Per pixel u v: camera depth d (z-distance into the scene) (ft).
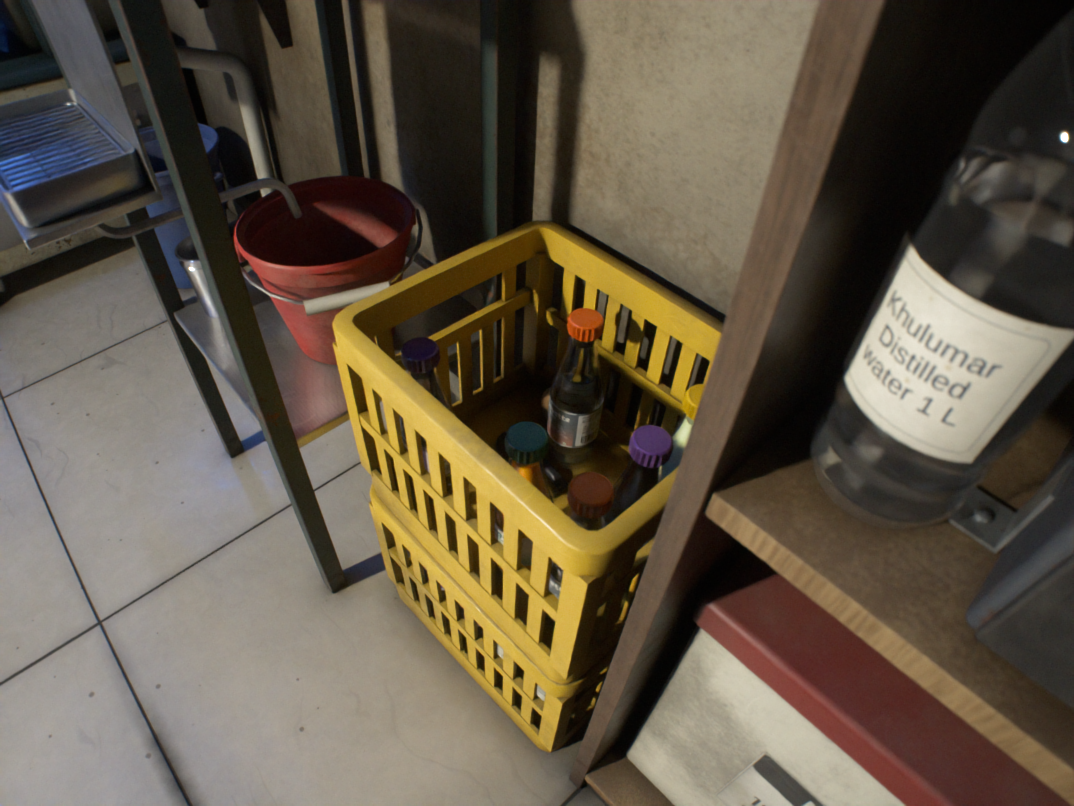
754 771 1.647
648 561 1.242
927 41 0.608
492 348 2.506
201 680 2.758
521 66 2.101
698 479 1.009
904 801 1.204
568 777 2.548
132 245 5.049
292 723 2.655
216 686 2.744
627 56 1.777
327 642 2.909
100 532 3.246
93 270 4.815
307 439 2.399
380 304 1.953
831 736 1.287
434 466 1.834
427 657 2.880
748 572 1.456
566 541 1.410
